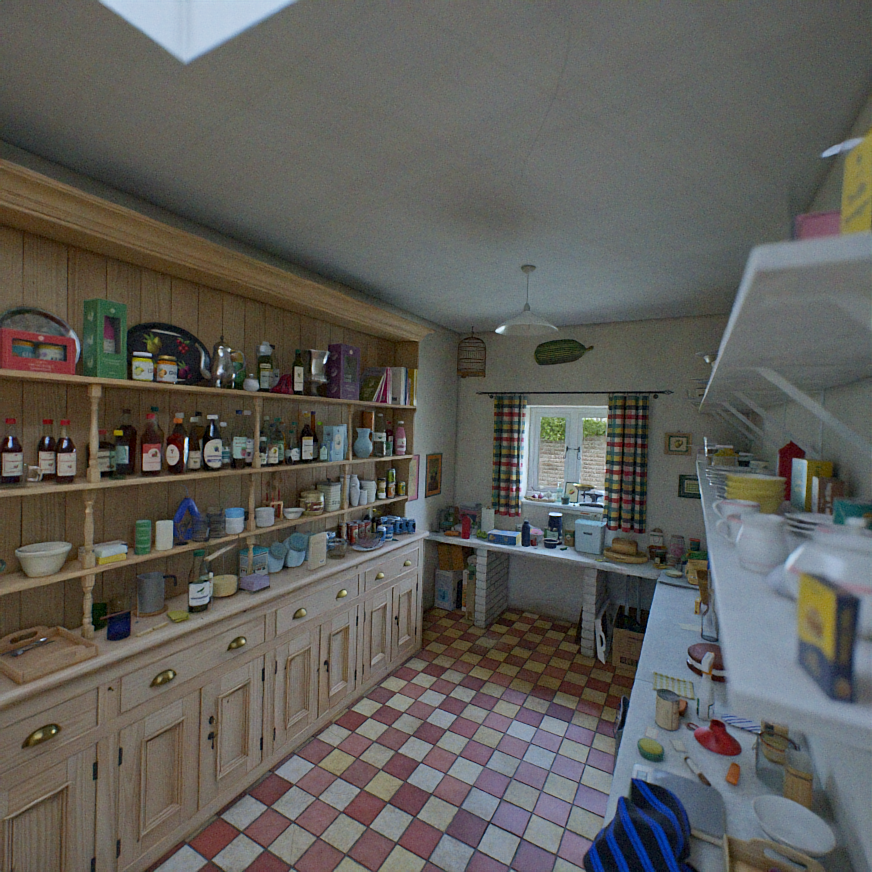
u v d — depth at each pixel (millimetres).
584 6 1051
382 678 3307
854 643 424
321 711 2753
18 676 1497
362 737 2688
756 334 713
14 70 1312
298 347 2891
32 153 1730
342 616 2886
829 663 433
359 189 1910
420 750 2598
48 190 1530
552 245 2435
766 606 658
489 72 1255
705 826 1223
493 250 2531
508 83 1293
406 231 2315
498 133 1514
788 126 1441
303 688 2629
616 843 1133
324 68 1260
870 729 396
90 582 1790
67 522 1855
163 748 1929
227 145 1632
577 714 2968
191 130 1554
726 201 1917
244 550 2525
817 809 1330
